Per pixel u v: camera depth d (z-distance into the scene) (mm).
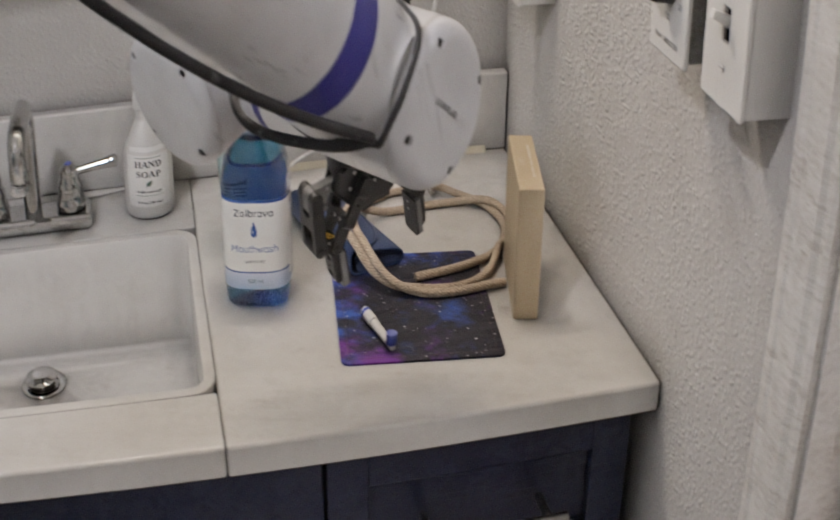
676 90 1087
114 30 1441
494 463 1182
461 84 770
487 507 1212
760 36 852
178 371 1403
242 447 1067
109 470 1038
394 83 722
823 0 796
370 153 753
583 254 1368
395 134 733
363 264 1297
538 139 1494
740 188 979
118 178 1495
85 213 1398
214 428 1085
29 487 1023
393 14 720
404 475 1158
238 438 1074
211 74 591
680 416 1133
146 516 1097
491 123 1610
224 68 646
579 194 1365
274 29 630
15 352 1398
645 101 1160
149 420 1091
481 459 1176
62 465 1027
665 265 1144
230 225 1228
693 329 1092
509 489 1210
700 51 965
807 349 868
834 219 821
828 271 837
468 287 1292
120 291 1407
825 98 808
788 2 847
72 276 1382
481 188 1523
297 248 1377
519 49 1539
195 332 1335
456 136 781
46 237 1384
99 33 1436
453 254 1371
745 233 977
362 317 1251
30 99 1442
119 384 1375
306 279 1319
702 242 1060
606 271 1301
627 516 1287
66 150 1461
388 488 1169
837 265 836
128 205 1431
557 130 1421
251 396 1130
